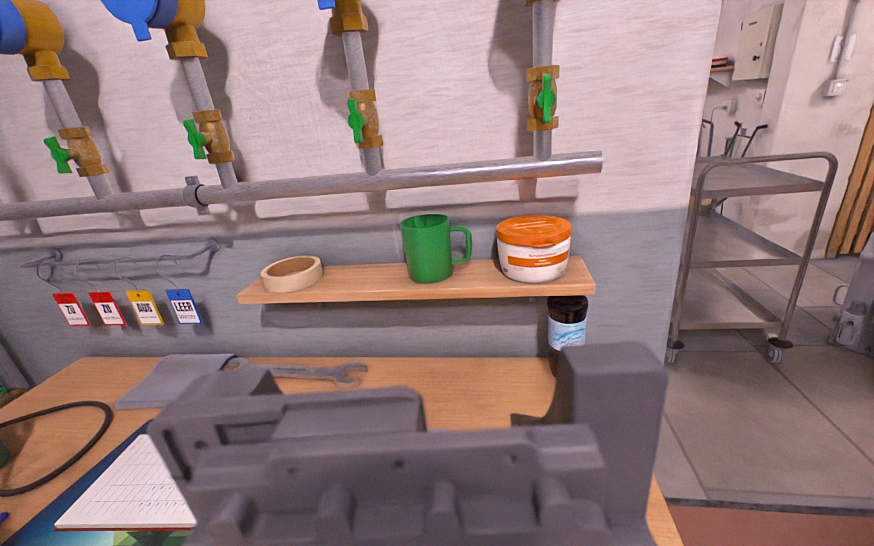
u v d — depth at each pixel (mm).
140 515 483
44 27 503
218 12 555
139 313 737
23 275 828
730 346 1986
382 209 643
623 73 514
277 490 73
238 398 85
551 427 77
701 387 1751
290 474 71
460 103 558
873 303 1752
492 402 612
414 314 721
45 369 947
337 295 594
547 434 76
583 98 533
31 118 670
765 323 1760
